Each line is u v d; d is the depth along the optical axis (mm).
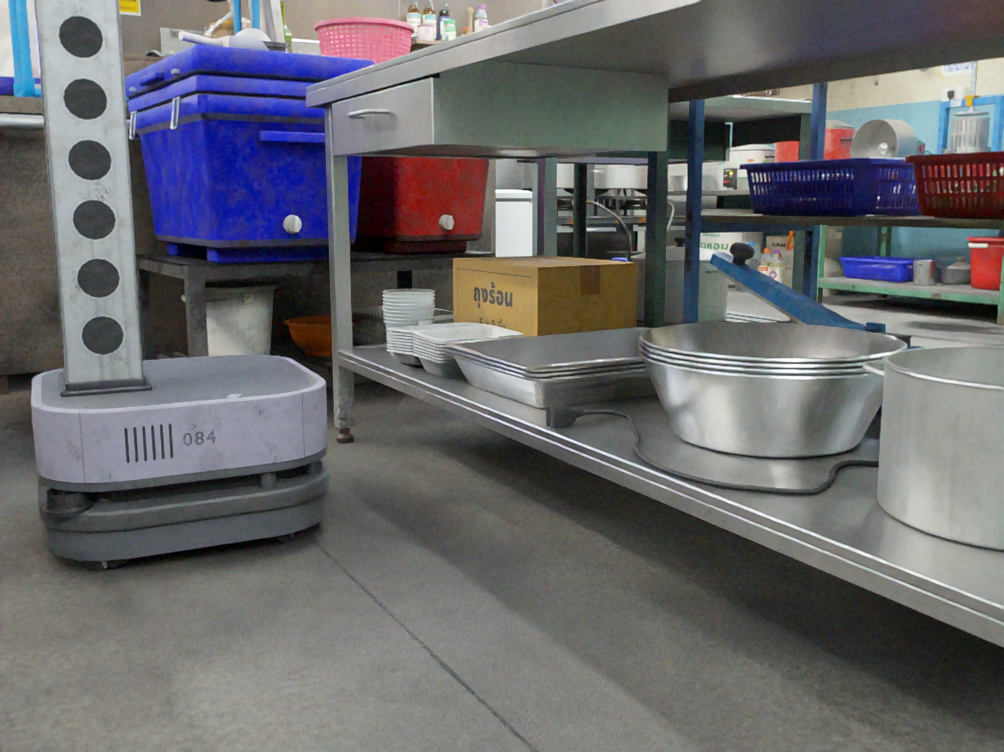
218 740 982
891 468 994
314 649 1181
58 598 1334
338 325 2139
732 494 1082
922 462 946
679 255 2423
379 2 5341
